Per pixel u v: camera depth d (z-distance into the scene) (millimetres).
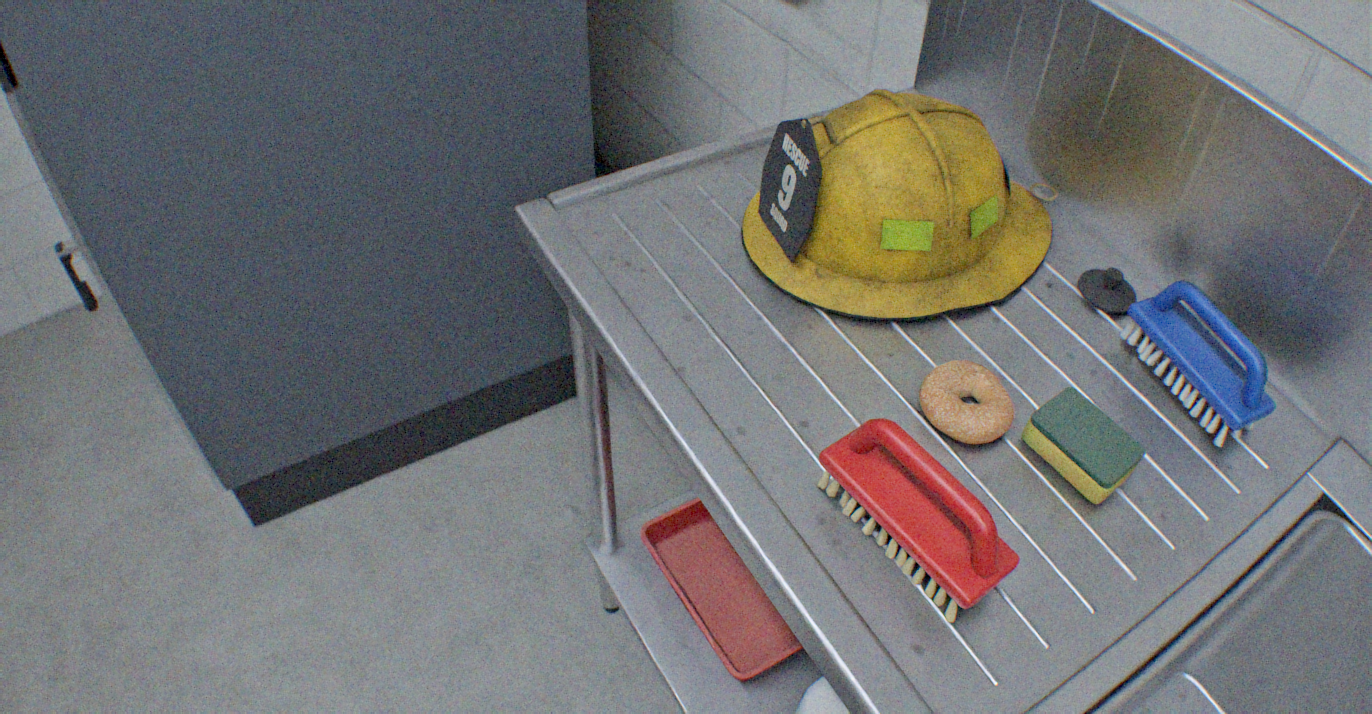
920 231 806
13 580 1583
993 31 974
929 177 792
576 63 1375
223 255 1269
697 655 1309
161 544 1669
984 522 583
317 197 1295
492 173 1439
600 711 1467
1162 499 698
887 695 577
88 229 1115
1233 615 790
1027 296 874
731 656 1304
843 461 673
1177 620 605
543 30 1304
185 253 1230
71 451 1828
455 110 1322
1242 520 679
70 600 1563
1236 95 717
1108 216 925
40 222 1968
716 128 1755
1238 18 707
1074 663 599
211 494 1761
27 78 932
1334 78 639
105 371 2005
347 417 1632
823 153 824
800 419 762
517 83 1346
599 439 1203
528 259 1607
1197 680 880
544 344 1781
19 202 1901
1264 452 730
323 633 1553
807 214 815
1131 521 683
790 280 867
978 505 588
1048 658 603
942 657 607
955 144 804
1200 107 760
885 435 635
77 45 945
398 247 1439
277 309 1390
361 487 1785
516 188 1485
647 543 1378
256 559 1657
